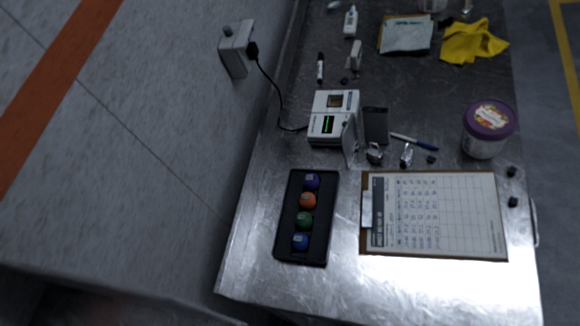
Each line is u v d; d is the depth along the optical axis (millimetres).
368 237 866
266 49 1237
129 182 652
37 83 477
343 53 1201
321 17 1325
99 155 584
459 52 1058
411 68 1092
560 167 1691
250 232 963
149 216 709
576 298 1421
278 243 902
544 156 1738
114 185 618
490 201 829
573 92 1861
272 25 1279
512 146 884
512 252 767
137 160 669
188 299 855
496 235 789
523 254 759
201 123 872
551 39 2060
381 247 846
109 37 590
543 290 1466
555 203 1619
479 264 773
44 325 474
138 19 651
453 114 973
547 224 1585
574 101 1835
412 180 908
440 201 861
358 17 1270
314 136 1003
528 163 1743
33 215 483
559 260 1504
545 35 2085
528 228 781
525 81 1971
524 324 698
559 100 1861
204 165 895
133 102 651
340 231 897
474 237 800
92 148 570
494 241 784
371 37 1203
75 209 546
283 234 911
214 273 969
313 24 1317
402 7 1236
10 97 446
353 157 976
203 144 885
